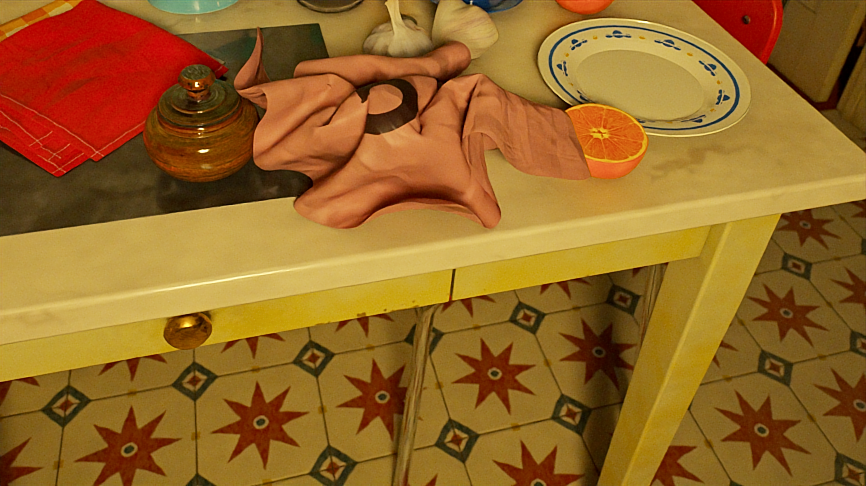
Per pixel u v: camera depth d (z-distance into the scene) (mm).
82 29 692
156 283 477
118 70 642
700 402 1284
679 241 692
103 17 701
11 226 508
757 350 1379
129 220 520
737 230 675
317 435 1197
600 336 1384
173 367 1281
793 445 1230
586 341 1373
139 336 575
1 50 651
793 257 1576
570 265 670
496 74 696
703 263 710
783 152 625
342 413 1230
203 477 1132
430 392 1271
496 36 691
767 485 1172
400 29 659
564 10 806
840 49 1945
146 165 565
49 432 1176
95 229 511
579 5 773
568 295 1458
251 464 1153
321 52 708
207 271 487
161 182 551
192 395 1241
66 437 1171
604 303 1447
